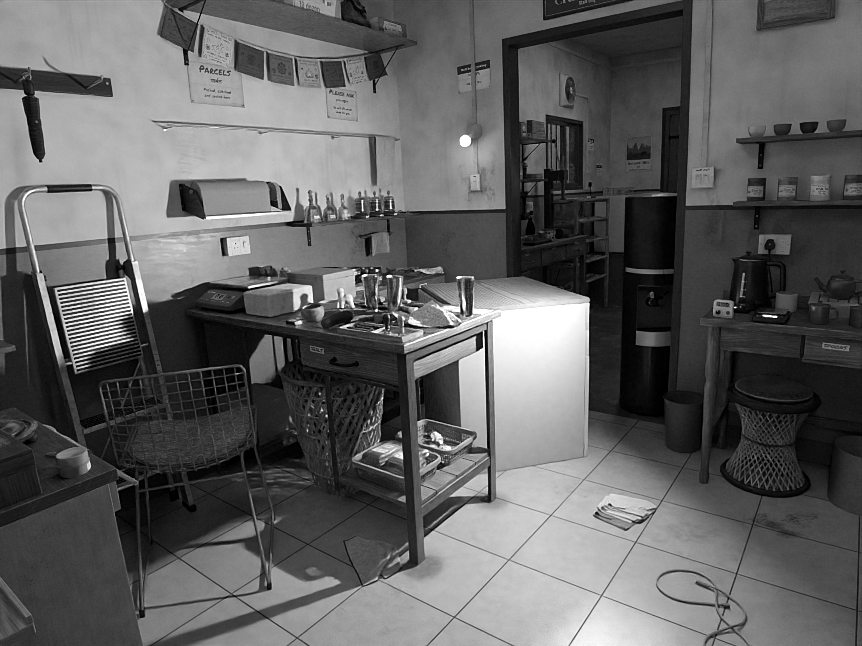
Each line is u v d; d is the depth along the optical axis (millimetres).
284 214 2936
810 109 2279
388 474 2026
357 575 1938
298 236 3024
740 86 2415
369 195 3425
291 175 2946
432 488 2059
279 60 2786
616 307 6019
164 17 2317
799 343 2092
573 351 2586
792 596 1718
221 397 2624
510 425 2587
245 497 2495
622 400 3257
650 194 2941
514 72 3098
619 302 6175
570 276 5936
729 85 2440
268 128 2803
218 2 2330
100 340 2150
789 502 2232
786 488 2336
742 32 2367
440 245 3577
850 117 2202
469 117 3263
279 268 2945
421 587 1868
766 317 2130
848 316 2125
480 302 2570
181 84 2423
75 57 2079
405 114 3534
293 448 2974
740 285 2363
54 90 2019
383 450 2155
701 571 1865
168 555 2093
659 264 2946
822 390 2459
